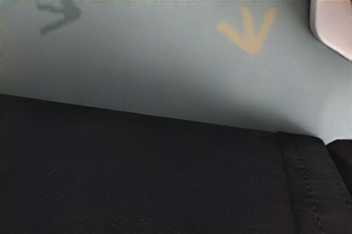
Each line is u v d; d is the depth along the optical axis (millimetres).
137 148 92
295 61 120
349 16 104
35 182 71
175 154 92
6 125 98
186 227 63
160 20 123
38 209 63
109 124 109
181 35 123
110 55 128
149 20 124
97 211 64
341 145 54
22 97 132
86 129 102
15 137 90
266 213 71
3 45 132
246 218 68
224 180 82
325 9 105
